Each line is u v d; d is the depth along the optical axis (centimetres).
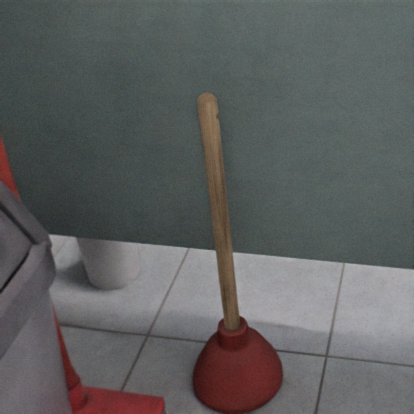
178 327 120.2
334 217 104.1
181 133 100.2
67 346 117.0
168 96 97.0
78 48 95.1
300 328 119.5
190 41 91.8
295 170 100.5
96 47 94.6
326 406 106.3
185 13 89.7
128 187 107.4
